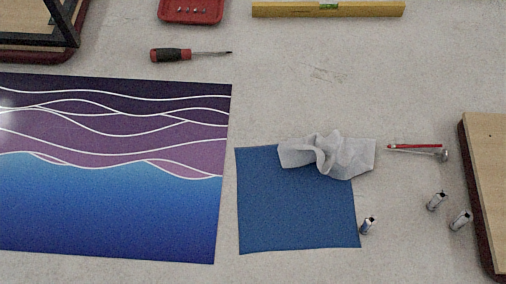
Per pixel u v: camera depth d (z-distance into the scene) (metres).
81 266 0.872
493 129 0.964
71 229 0.907
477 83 1.096
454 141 1.012
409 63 1.128
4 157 0.992
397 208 0.931
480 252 0.863
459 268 0.868
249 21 1.204
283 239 0.896
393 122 1.039
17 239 0.897
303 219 0.918
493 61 1.131
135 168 0.977
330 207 0.931
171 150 1.000
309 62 1.131
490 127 0.966
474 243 0.893
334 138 0.982
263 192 0.949
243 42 1.166
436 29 1.187
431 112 1.053
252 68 1.122
